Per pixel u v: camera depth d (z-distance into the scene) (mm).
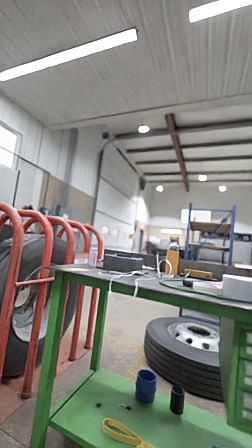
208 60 2674
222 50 2541
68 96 3705
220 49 2531
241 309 671
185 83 3104
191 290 752
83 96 3630
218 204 12473
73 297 1957
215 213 12491
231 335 708
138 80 3156
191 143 8144
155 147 8856
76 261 1635
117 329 2509
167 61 2780
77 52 2705
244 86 3029
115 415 1019
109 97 3575
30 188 4578
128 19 2323
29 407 1227
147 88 3272
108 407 1063
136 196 11042
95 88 3431
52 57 2849
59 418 963
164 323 2186
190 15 2127
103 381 1257
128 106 3753
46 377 918
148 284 814
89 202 6873
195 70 2864
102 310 1385
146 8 2195
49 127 4806
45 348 940
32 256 1450
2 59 3079
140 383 1146
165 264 1327
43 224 1397
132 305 3605
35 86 3556
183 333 1922
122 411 1048
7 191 4065
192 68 2837
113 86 3339
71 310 1939
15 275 1133
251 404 600
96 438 887
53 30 2544
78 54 2732
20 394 1290
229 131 7049
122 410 1055
